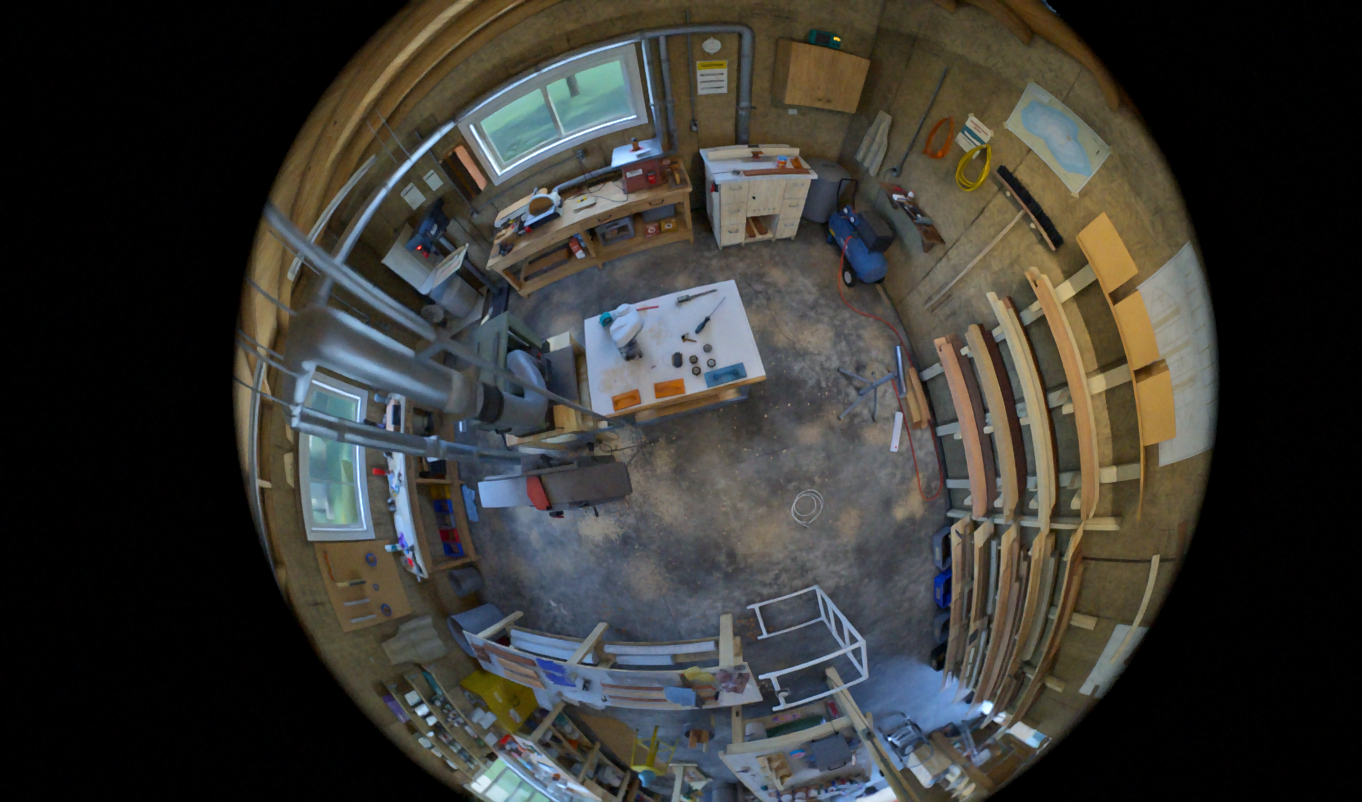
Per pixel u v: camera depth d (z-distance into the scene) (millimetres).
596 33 537
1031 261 746
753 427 2102
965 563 1369
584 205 1765
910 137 1189
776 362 2240
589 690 766
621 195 1828
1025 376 836
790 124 1767
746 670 906
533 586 1625
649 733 1024
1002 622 642
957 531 1465
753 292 2414
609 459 1914
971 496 1357
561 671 796
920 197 1476
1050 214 467
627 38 632
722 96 1401
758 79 1248
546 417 1327
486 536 1721
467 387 460
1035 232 627
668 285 2432
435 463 1547
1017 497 927
